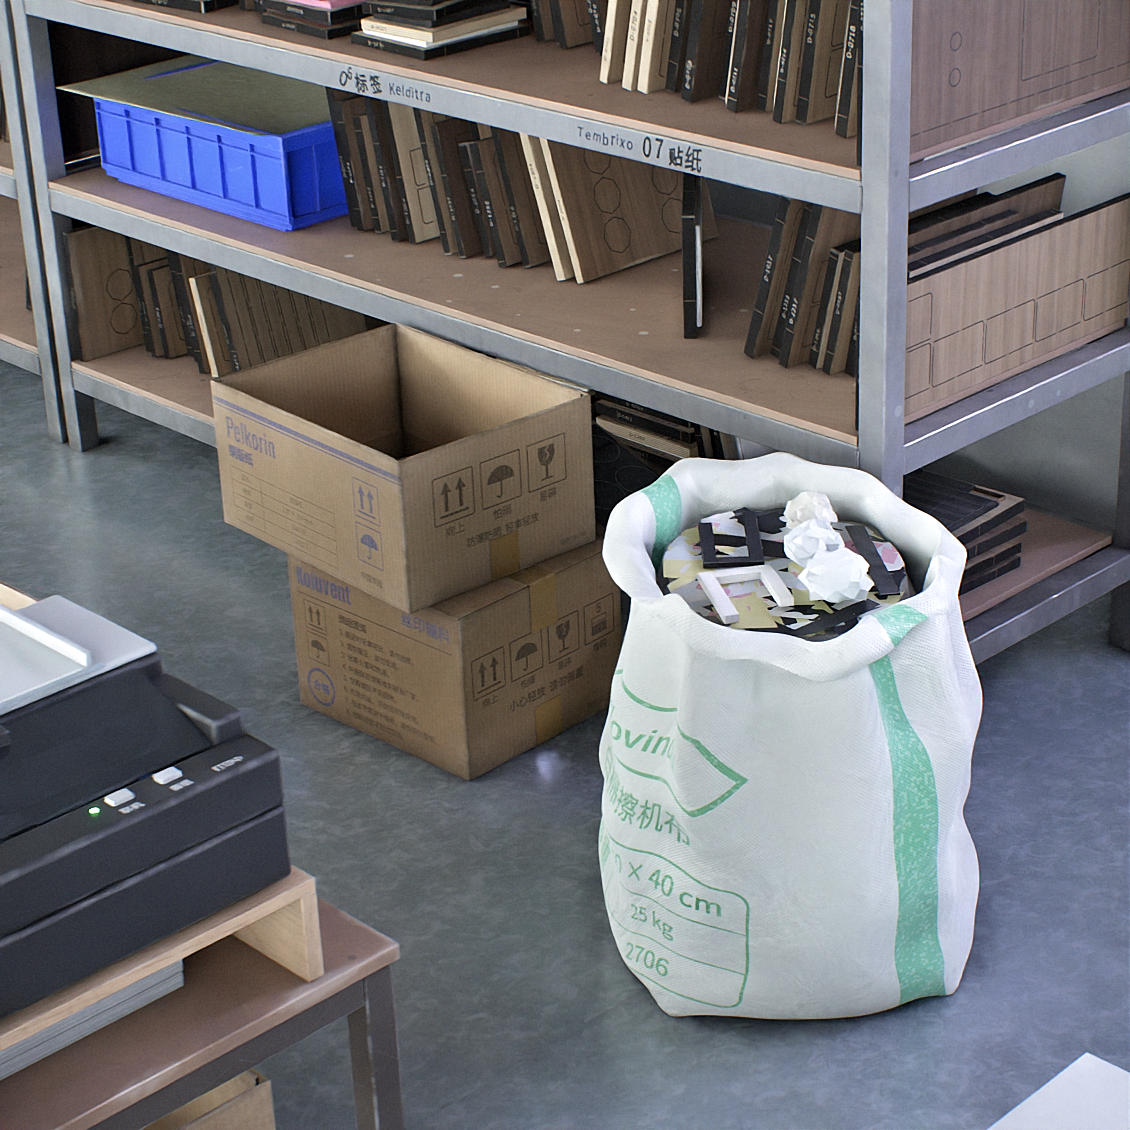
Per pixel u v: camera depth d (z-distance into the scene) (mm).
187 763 1871
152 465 4328
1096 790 3210
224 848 1873
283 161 3801
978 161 2973
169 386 4192
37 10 4040
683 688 2654
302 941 1958
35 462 4361
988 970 2856
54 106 4157
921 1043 2735
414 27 3466
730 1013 2772
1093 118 3115
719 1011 2772
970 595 3352
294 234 3861
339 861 3125
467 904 3024
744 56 3101
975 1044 2730
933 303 3058
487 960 2914
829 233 3152
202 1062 1898
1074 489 3842
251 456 3382
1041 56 3070
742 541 2879
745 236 3764
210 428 4066
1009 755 3301
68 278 4272
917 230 3112
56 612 2023
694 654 2637
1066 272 3241
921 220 3251
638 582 2744
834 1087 2671
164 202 4045
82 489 4243
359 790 3283
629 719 2782
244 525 3454
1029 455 3885
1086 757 3288
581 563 3337
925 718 2699
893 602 2723
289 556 3408
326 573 3361
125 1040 1910
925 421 3097
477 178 3686
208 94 4087
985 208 3196
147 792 1833
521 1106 2662
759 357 3291
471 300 3545
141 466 4326
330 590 3367
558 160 3556
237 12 3781
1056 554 3458
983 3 2960
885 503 2895
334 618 3382
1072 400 3790
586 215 3588
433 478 3160
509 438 3226
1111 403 3738
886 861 2701
